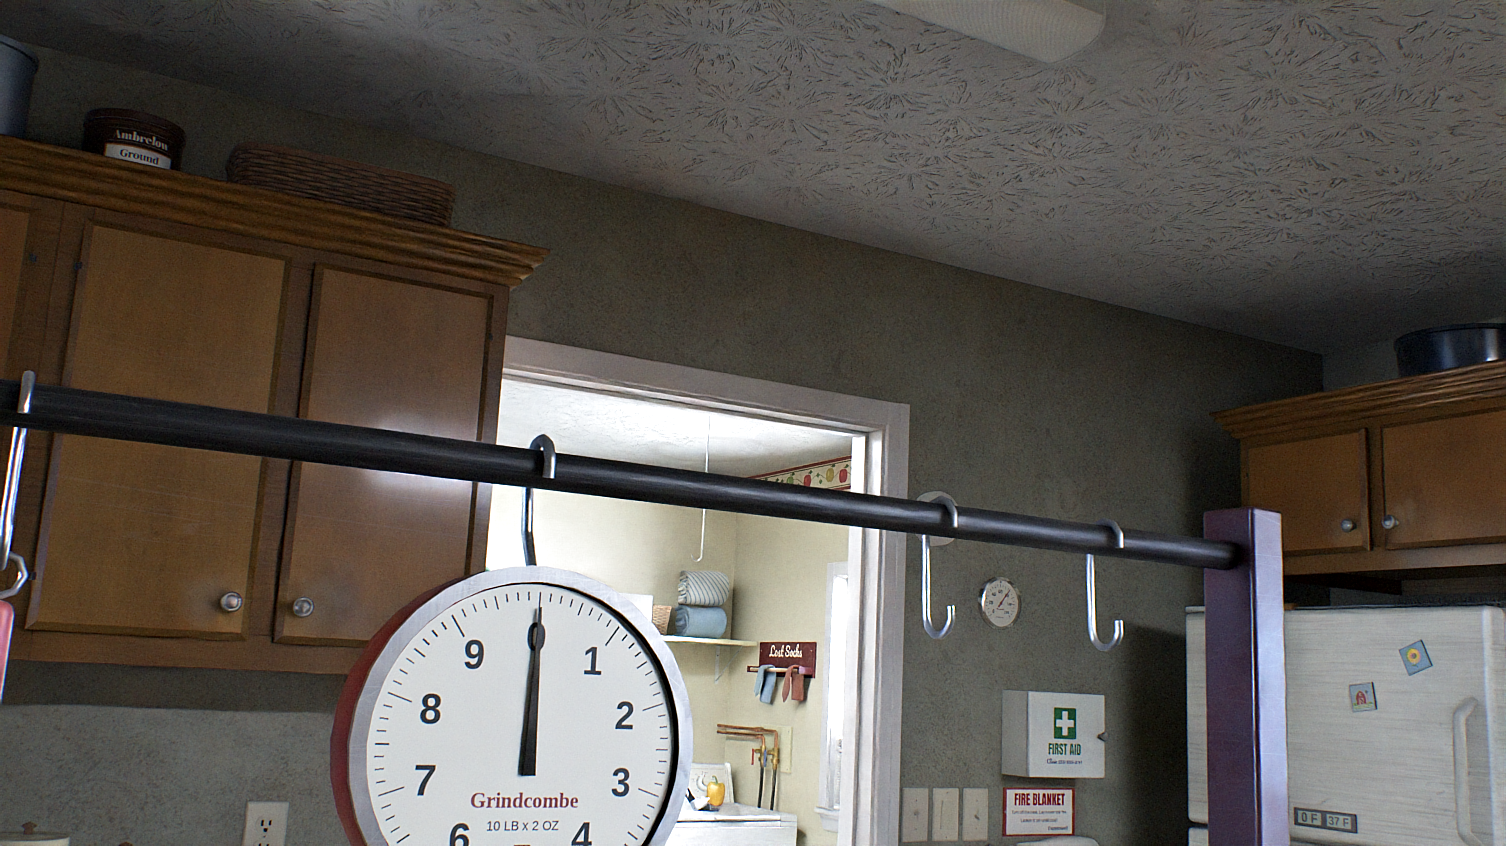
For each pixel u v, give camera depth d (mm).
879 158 2637
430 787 563
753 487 668
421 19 2163
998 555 3221
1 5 2186
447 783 566
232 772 2317
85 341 2000
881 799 2946
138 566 1992
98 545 1970
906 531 719
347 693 570
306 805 2369
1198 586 3540
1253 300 3438
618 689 611
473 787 571
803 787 5974
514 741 583
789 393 2975
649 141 2610
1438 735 2607
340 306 2195
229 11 2168
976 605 3167
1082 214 2888
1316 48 2113
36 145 1976
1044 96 2329
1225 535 844
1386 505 2987
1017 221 2950
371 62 2326
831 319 3075
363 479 2174
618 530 6505
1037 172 2668
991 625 3167
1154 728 3392
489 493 2297
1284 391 3819
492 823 573
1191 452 3598
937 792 3031
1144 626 3424
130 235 2051
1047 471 3335
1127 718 3352
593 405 5197
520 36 2204
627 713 612
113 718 2238
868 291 3139
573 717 599
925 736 3043
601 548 6447
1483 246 2962
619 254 2829
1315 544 3132
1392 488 2980
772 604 6418
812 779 5921
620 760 606
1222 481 3641
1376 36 2066
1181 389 3612
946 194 2811
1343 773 2773
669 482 645
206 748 2302
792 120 2480
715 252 2946
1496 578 3378
